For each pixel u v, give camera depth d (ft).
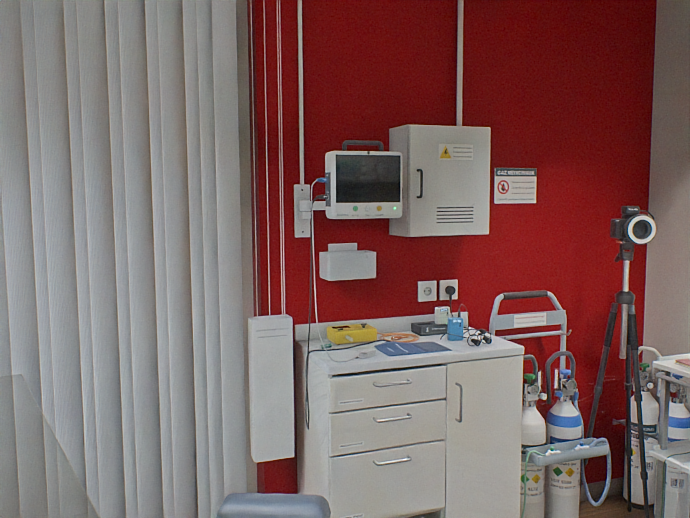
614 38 9.497
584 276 9.705
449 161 8.053
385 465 7.289
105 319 7.039
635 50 9.647
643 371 9.703
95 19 6.751
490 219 9.054
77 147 6.759
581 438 8.860
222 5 7.152
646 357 10.168
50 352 6.864
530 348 9.487
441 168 8.024
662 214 9.760
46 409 6.884
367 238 8.441
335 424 7.032
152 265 7.224
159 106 7.018
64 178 6.802
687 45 9.222
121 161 6.931
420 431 7.405
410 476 7.413
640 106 9.775
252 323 7.465
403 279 8.675
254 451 7.619
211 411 7.499
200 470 7.515
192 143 7.154
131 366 7.169
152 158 7.018
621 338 8.974
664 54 9.607
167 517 7.438
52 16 6.608
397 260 8.618
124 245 7.017
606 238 9.782
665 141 9.653
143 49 6.975
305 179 8.081
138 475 7.275
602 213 9.713
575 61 9.300
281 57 7.839
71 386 6.996
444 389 7.463
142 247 7.110
